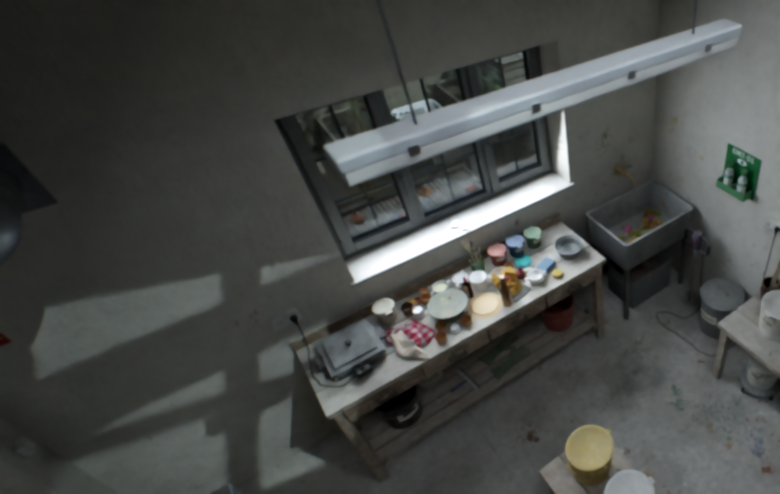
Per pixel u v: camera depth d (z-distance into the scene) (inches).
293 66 92.30
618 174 166.50
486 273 140.98
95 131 79.62
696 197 165.14
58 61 73.30
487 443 142.11
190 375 108.89
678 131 157.85
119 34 75.90
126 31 76.21
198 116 87.04
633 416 148.77
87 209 83.82
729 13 124.73
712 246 169.90
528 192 150.23
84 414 99.33
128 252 90.49
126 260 90.90
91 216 84.61
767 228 146.78
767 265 153.54
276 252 107.39
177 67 82.04
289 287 113.19
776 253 148.41
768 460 139.69
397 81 105.57
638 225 174.02
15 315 84.78
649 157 172.48
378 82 103.24
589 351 165.44
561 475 118.57
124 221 87.83
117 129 81.17
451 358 125.43
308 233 109.75
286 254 108.99
